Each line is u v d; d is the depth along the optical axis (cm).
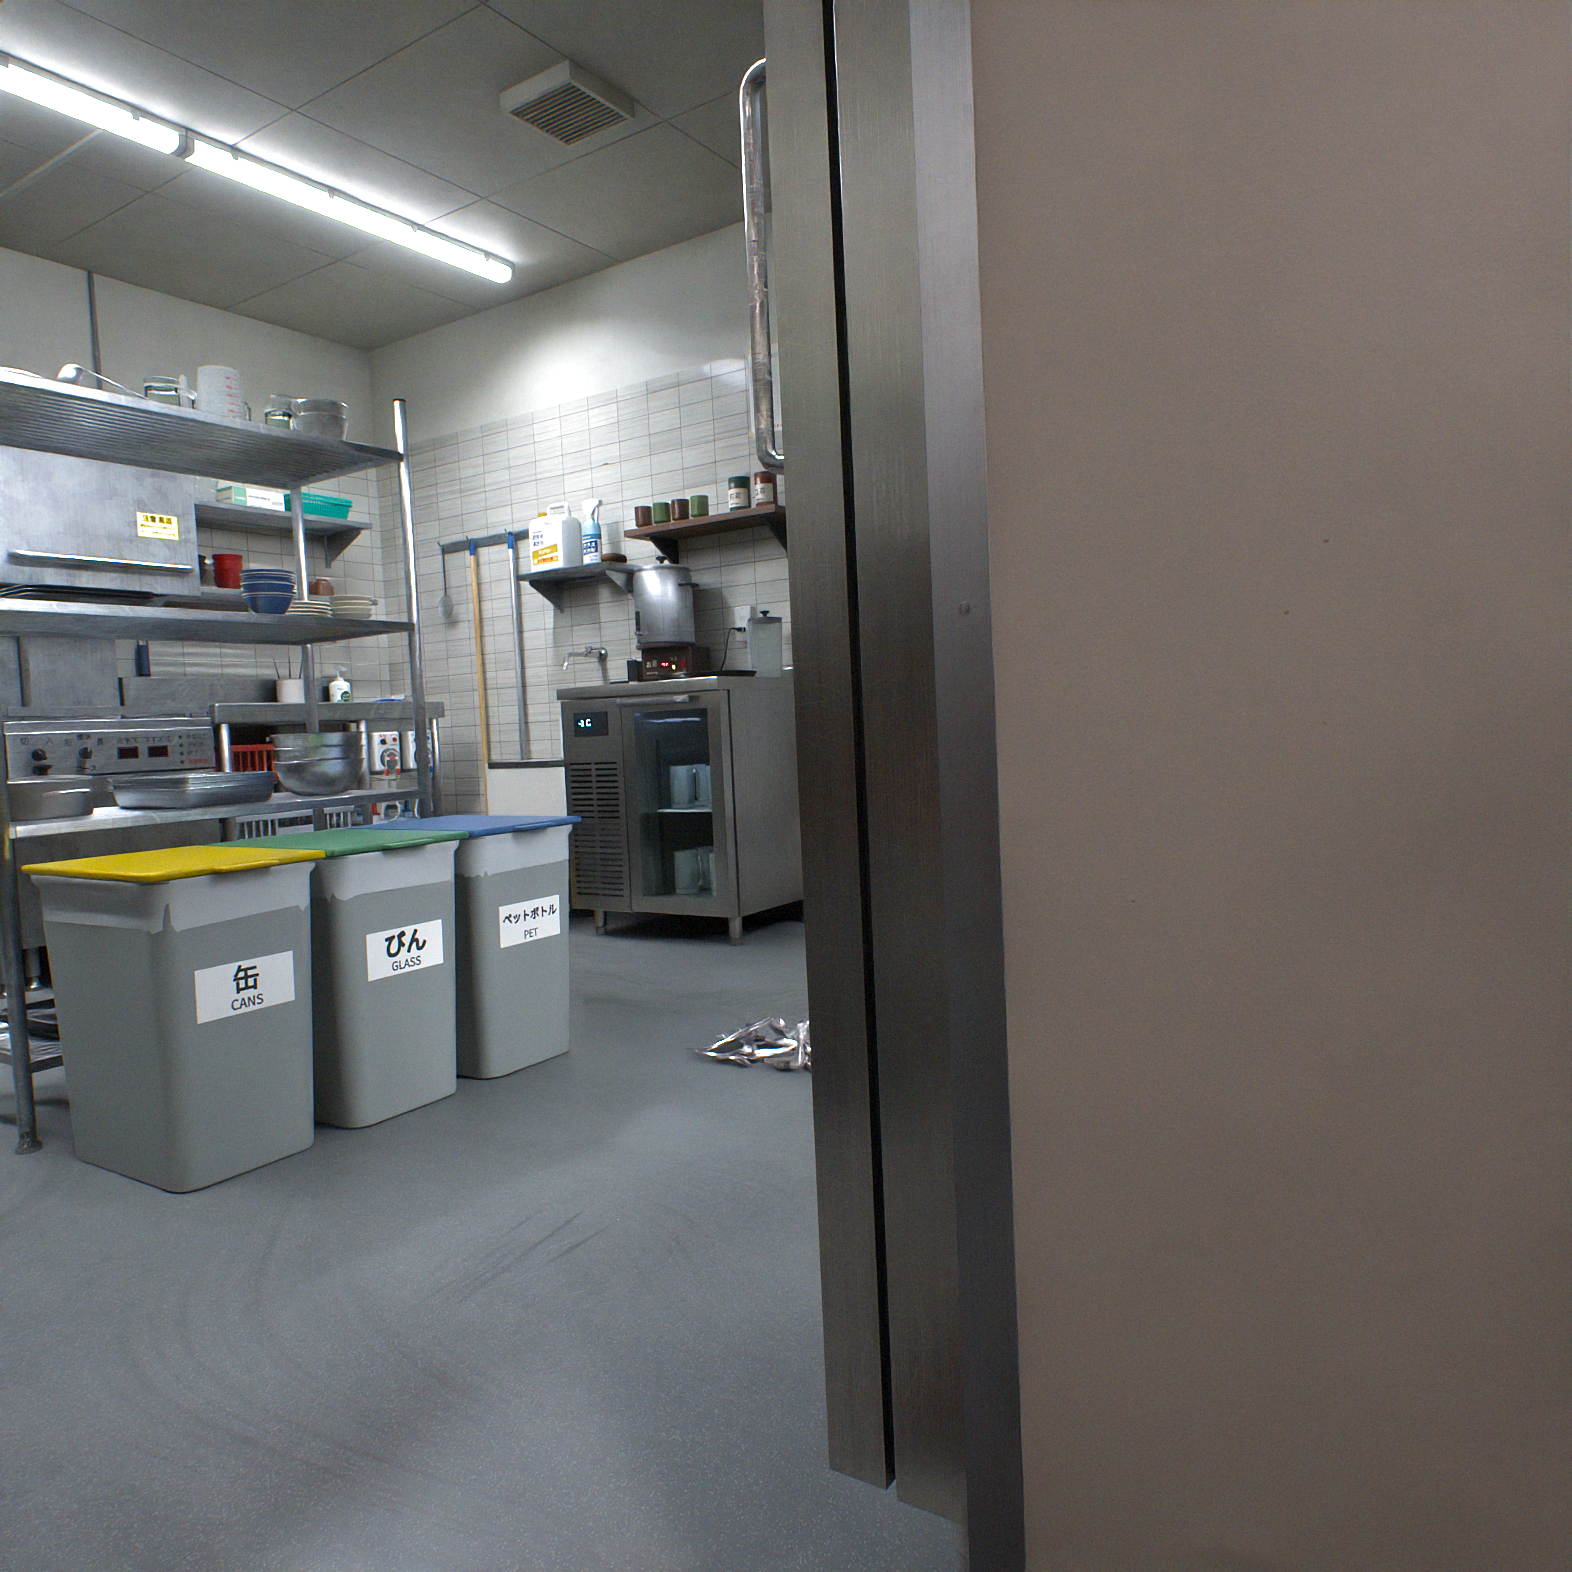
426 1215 168.2
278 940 191.8
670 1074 231.3
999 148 54.0
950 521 56.7
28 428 234.1
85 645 409.3
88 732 353.7
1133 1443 55.1
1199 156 49.2
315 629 267.2
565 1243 156.9
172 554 375.2
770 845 371.6
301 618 248.3
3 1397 125.5
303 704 414.0
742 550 409.3
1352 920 48.1
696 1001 291.8
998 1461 59.0
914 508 79.2
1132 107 50.6
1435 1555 48.1
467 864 228.5
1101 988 54.3
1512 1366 46.0
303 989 196.0
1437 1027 46.6
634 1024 271.9
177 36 280.9
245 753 413.6
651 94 316.4
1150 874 52.6
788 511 85.1
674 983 313.6
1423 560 45.7
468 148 340.8
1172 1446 54.0
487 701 488.0
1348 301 46.5
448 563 495.2
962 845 57.6
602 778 379.0
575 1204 169.7
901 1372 84.9
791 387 84.2
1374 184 45.6
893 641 80.8
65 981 193.1
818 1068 87.3
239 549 462.8
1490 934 45.3
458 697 497.9
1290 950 49.5
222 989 183.7
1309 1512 50.8
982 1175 58.3
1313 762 48.4
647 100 319.4
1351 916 48.1
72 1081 195.7
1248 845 50.1
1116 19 50.7
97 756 355.9
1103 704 53.2
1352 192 46.1
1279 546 48.6
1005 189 54.0
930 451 57.0
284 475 284.9
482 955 230.5
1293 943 49.4
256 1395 123.5
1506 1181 45.7
